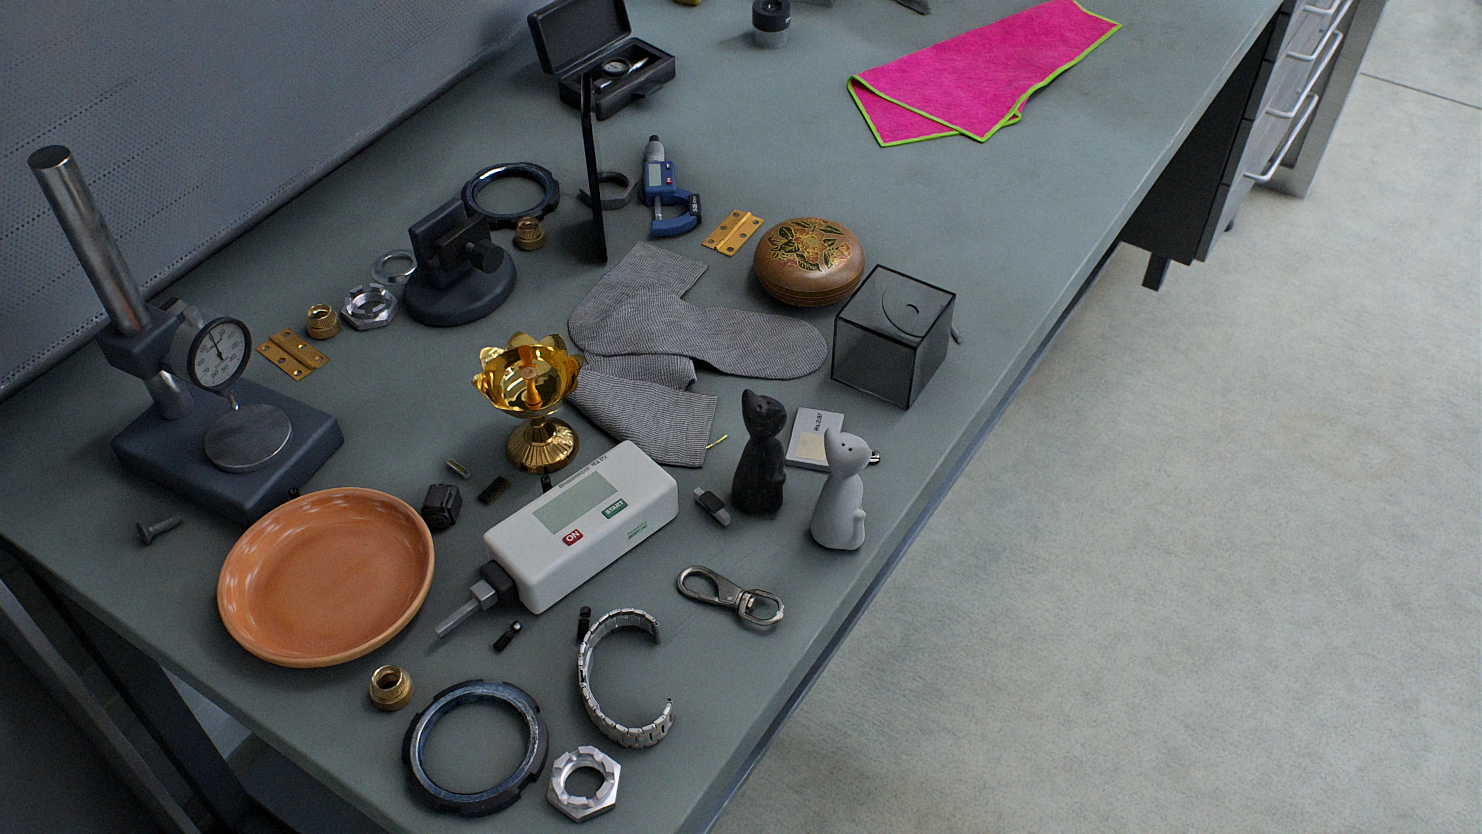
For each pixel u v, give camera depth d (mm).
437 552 979
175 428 1022
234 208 1207
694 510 1005
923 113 1363
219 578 930
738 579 960
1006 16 1504
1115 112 1369
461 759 861
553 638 926
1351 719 1808
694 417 1068
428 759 861
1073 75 1418
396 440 1057
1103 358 2302
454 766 858
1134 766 1761
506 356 1010
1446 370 2275
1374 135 2758
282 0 1154
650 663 911
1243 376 2269
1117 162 1309
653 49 1415
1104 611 1934
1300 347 2317
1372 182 2646
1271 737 1790
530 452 1030
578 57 1398
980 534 2035
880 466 1034
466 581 960
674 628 931
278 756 1577
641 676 904
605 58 1403
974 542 2025
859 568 966
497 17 1395
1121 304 2399
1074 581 1972
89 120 1026
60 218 871
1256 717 1811
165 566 972
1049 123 1356
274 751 1581
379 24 1251
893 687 1848
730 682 900
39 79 975
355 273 1201
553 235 1236
